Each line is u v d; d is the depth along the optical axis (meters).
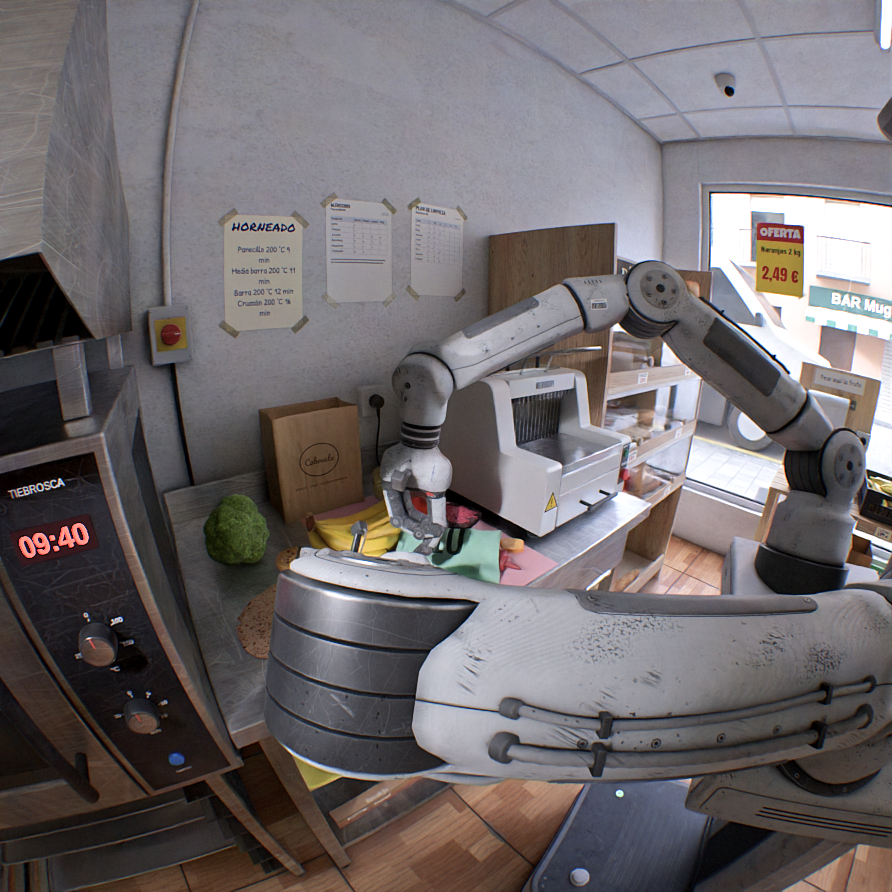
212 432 0.966
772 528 0.526
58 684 0.268
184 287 0.824
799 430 0.463
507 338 0.544
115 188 0.386
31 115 0.089
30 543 0.239
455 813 0.963
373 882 0.725
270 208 0.892
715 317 0.489
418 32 0.924
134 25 0.470
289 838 0.828
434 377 0.553
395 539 0.818
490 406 0.916
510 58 1.158
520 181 1.366
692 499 2.392
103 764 0.300
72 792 0.268
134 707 0.313
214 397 0.947
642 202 1.940
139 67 0.539
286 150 0.860
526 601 0.164
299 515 0.964
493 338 0.546
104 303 0.337
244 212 0.855
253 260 0.909
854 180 1.139
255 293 0.939
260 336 0.981
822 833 0.171
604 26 0.963
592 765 0.117
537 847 0.832
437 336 1.333
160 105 0.620
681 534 2.489
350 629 0.143
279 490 0.941
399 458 0.612
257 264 0.919
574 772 0.132
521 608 0.161
